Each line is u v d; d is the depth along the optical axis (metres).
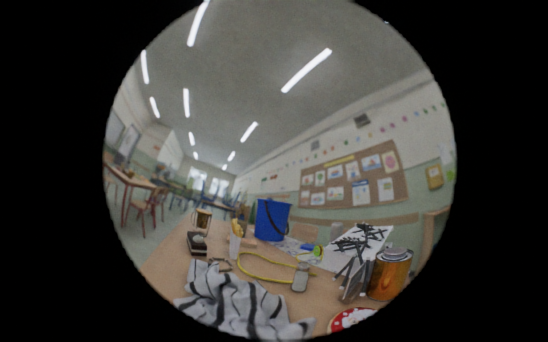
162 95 1.653
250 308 0.053
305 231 0.927
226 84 1.794
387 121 1.089
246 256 0.298
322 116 2.343
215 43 0.892
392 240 0.582
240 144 4.101
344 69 1.197
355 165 1.443
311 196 1.958
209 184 7.228
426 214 0.294
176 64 0.995
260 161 4.945
